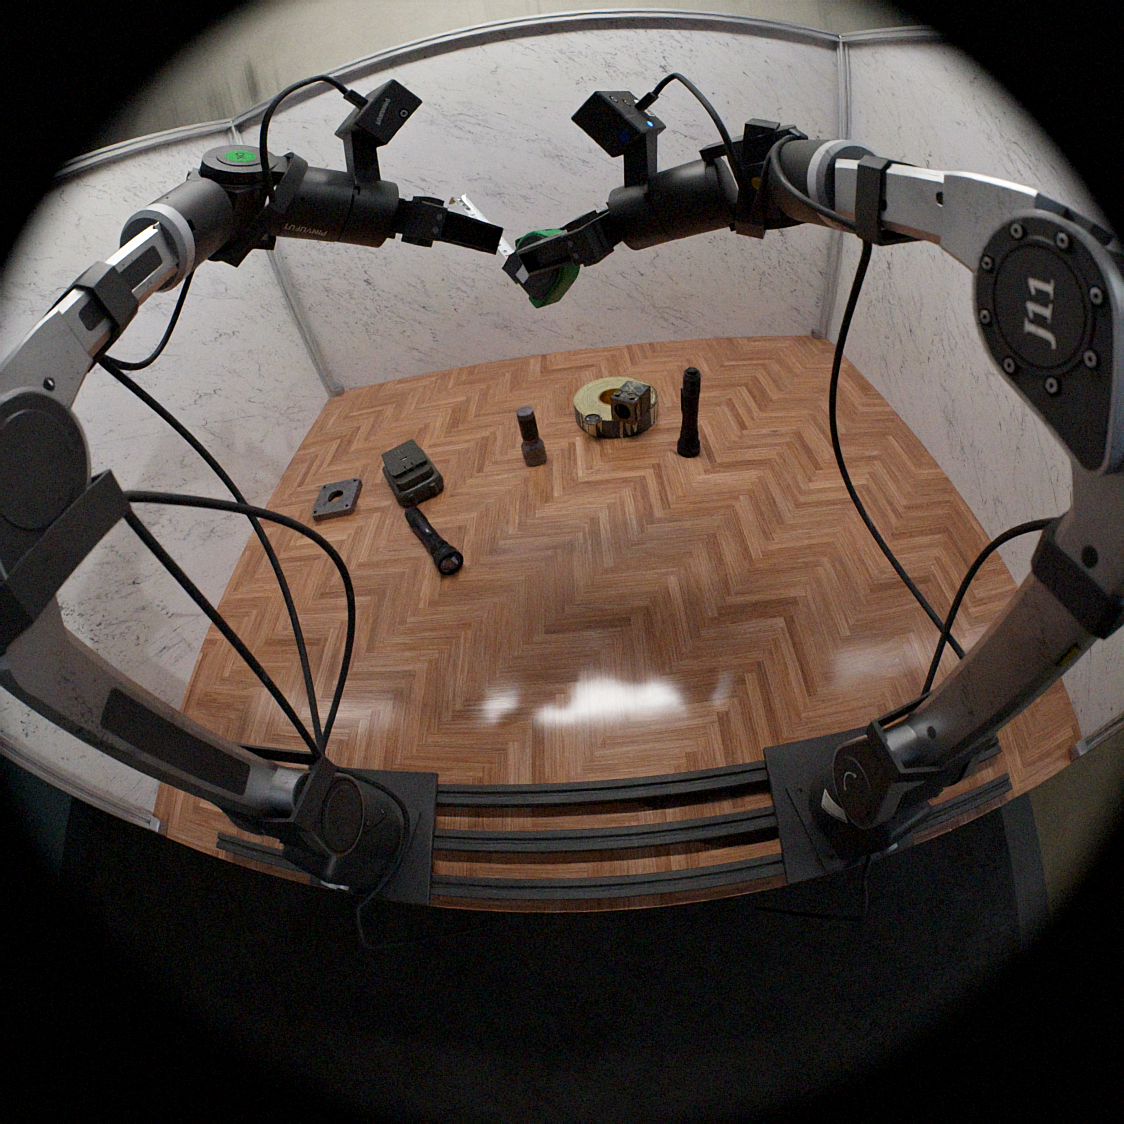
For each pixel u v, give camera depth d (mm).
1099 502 84
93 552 382
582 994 741
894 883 773
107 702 130
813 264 810
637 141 265
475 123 614
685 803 380
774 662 460
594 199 735
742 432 721
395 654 526
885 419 709
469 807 398
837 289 827
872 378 779
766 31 448
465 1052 632
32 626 97
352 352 947
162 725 160
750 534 580
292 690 504
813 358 865
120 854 909
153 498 148
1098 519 85
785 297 873
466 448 781
